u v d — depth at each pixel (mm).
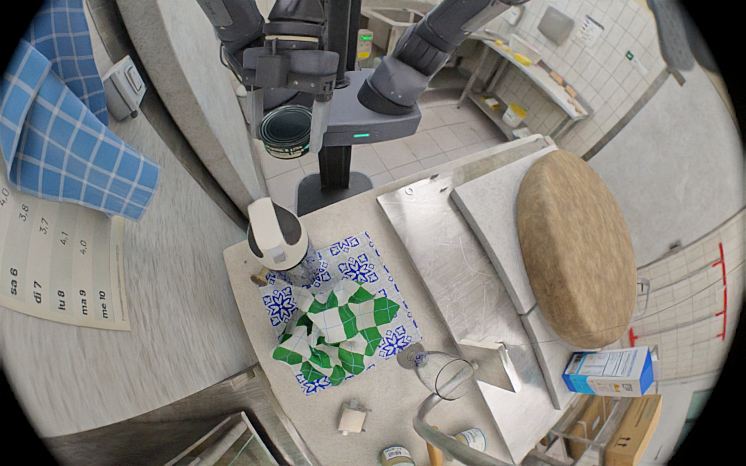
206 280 375
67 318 52
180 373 174
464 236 459
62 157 59
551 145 682
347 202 502
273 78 183
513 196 490
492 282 421
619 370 158
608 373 180
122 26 113
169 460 81
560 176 399
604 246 334
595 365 230
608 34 532
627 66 546
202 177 534
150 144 278
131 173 136
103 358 75
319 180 1280
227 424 249
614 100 852
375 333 383
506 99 2031
